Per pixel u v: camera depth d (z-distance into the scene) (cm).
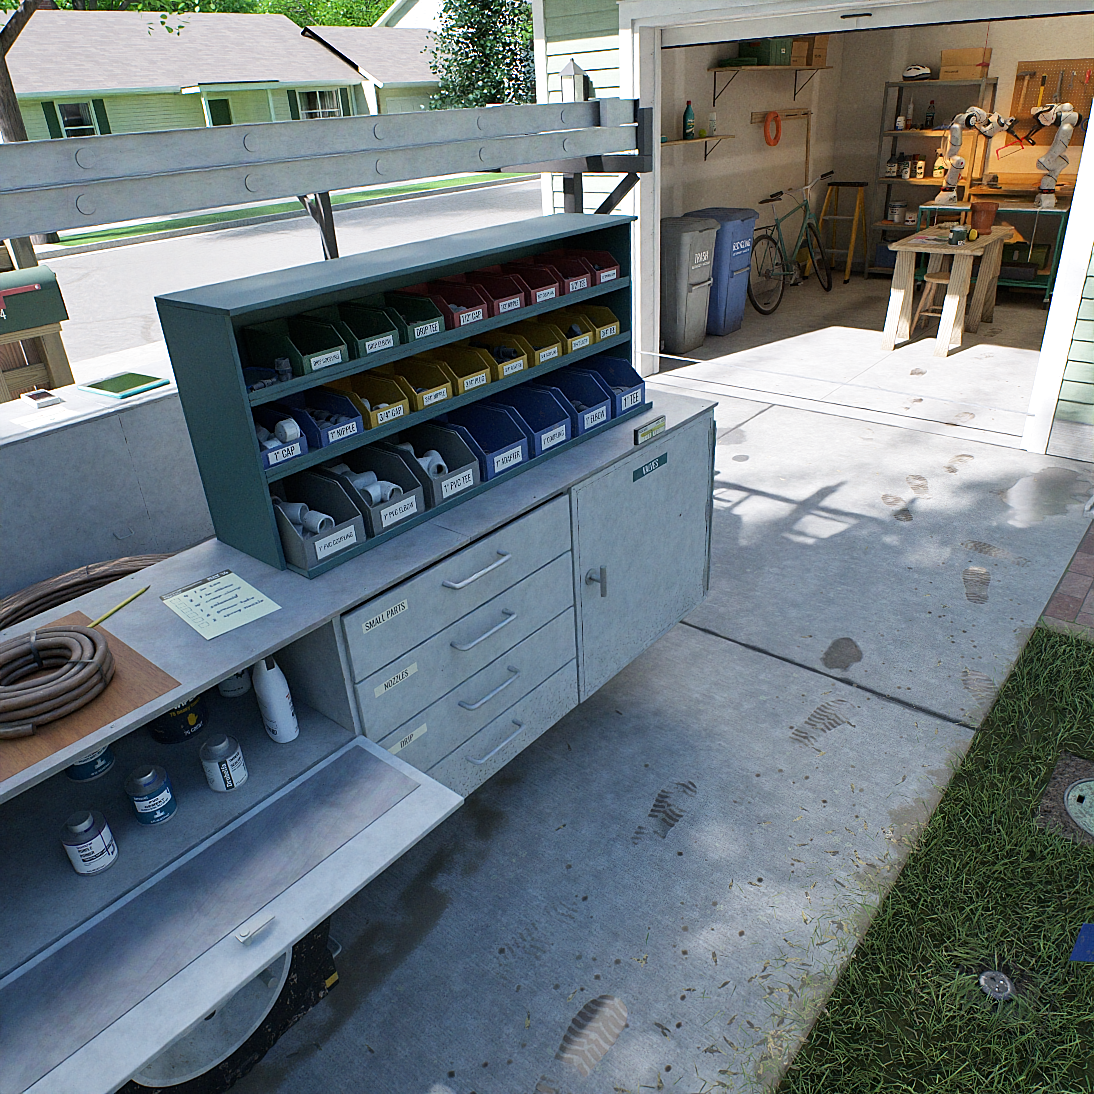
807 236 780.6
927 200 818.0
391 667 163.9
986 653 288.4
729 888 209.2
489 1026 180.9
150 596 156.5
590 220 211.6
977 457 437.4
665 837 225.1
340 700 161.8
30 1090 104.4
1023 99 728.3
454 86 3191.1
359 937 202.5
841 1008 179.4
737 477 430.9
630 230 217.9
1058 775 237.1
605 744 258.9
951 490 404.0
